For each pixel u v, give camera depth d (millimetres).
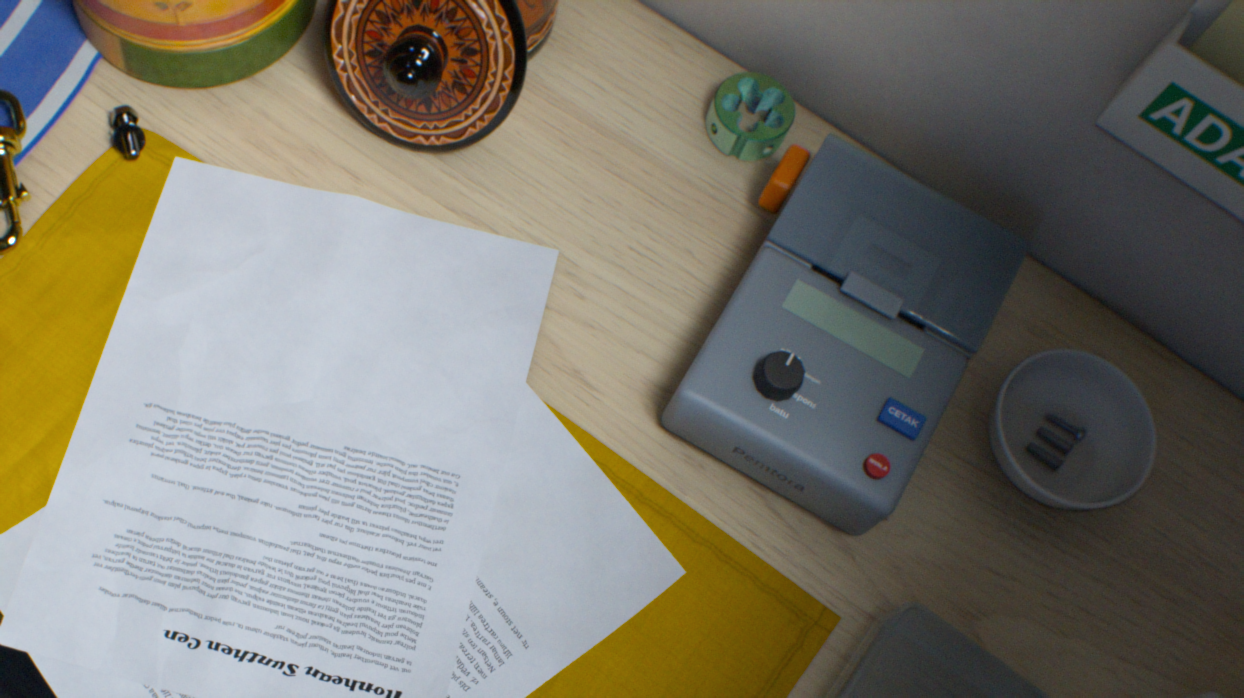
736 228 572
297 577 516
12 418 532
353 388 540
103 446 529
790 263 516
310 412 535
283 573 515
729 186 579
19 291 548
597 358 551
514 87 532
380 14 521
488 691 506
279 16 560
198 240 558
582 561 522
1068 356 530
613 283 562
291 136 577
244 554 514
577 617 516
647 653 514
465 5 507
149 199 564
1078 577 532
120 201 563
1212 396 559
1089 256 555
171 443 530
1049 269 578
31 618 503
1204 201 489
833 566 529
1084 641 524
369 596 515
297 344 543
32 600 506
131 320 546
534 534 526
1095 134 498
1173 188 494
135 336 544
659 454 540
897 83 546
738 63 601
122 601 509
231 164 571
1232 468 549
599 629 515
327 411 536
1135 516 541
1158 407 556
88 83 581
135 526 519
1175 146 450
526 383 541
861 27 533
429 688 503
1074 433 538
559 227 569
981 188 565
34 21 588
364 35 532
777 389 489
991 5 481
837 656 518
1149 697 518
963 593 528
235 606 508
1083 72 478
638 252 567
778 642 518
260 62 578
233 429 532
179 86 578
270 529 519
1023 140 526
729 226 573
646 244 568
